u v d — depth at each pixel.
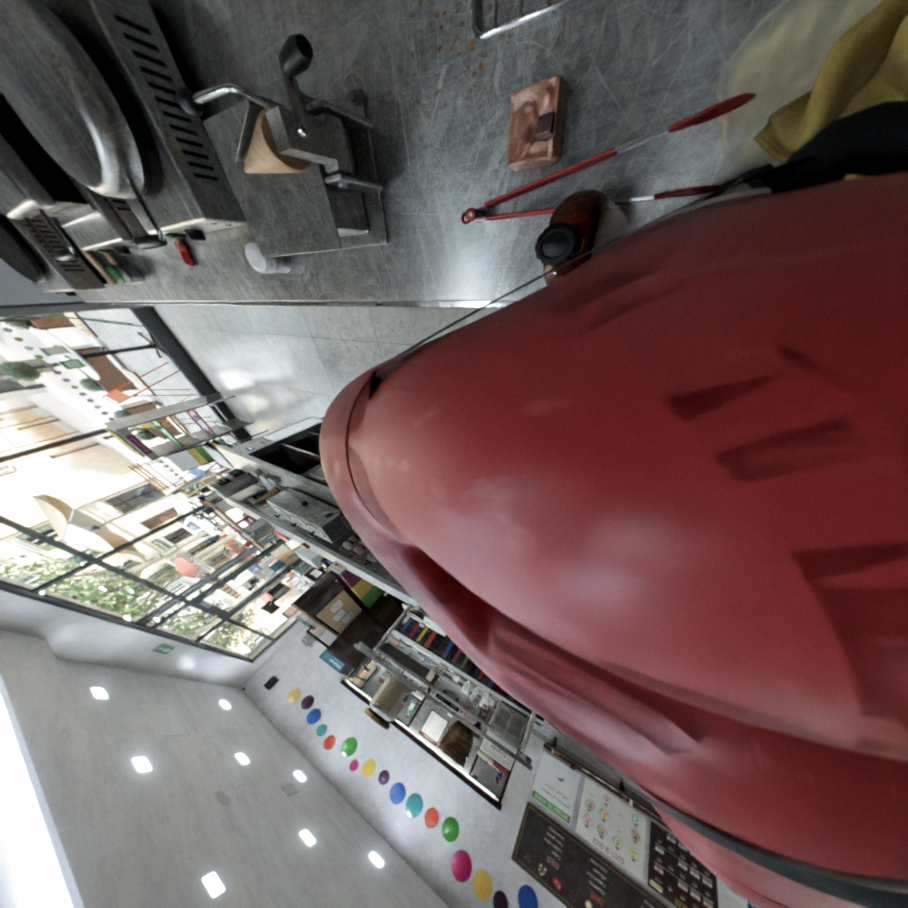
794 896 0.076
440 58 0.318
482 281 0.453
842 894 0.051
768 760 0.050
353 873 3.197
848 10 0.209
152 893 1.702
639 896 3.740
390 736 5.161
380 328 1.686
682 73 0.256
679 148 0.284
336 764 4.886
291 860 2.821
